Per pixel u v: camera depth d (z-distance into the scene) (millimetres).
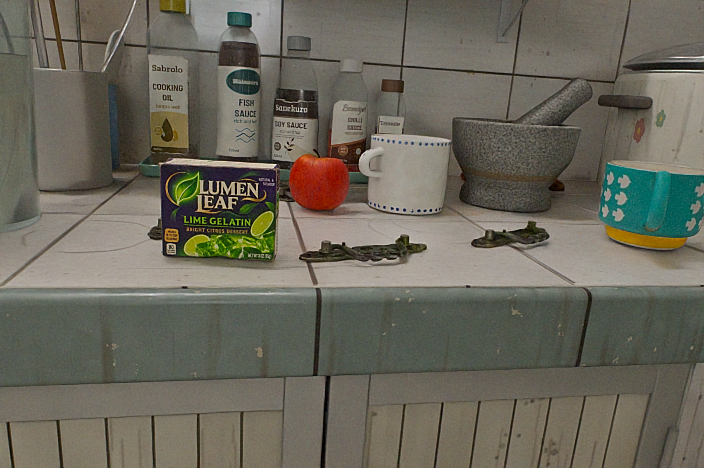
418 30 874
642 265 471
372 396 398
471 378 410
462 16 881
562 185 831
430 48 885
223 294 343
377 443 415
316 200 582
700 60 651
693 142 664
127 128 836
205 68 833
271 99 863
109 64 735
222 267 395
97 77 617
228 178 394
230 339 348
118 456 379
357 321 361
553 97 686
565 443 448
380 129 806
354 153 812
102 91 630
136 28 801
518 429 435
